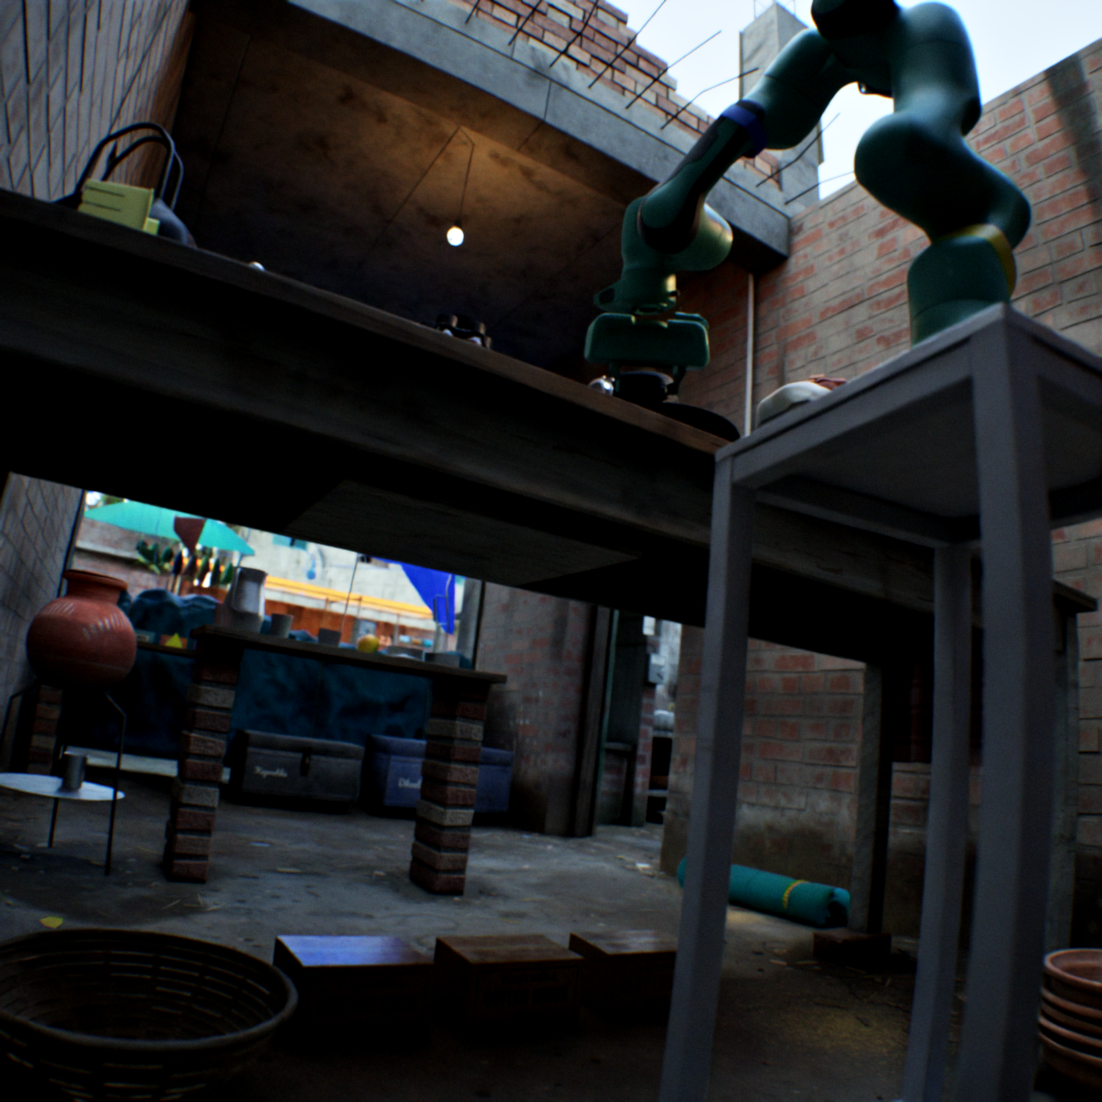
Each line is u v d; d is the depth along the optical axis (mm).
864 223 3061
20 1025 690
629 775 5103
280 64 2849
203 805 2024
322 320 831
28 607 2890
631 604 1767
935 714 904
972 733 1978
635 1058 1200
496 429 975
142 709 3859
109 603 2006
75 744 3647
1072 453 695
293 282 813
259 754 3685
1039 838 424
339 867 2534
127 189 798
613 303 1225
